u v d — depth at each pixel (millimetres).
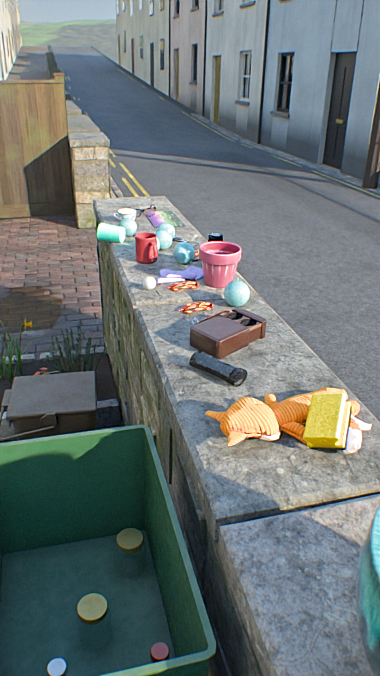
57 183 5961
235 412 959
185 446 1012
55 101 5548
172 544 940
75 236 5395
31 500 1187
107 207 2649
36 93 5463
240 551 762
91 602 1028
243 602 720
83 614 1003
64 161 5865
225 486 883
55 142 5741
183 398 1119
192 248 1857
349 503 850
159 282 1697
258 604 685
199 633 774
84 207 5579
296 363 1257
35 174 5857
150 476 1143
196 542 1104
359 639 638
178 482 1247
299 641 637
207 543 1010
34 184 5897
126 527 1303
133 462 1210
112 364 2835
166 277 1732
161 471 1042
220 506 842
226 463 935
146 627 1083
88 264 4631
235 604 844
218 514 835
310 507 872
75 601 1135
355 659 615
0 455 1109
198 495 944
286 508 858
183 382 1176
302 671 603
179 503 1248
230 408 979
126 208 2646
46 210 6065
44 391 2107
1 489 1151
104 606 1020
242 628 809
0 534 1211
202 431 1018
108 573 1203
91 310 3753
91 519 1261
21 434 1968
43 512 1213
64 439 1131
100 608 1016
